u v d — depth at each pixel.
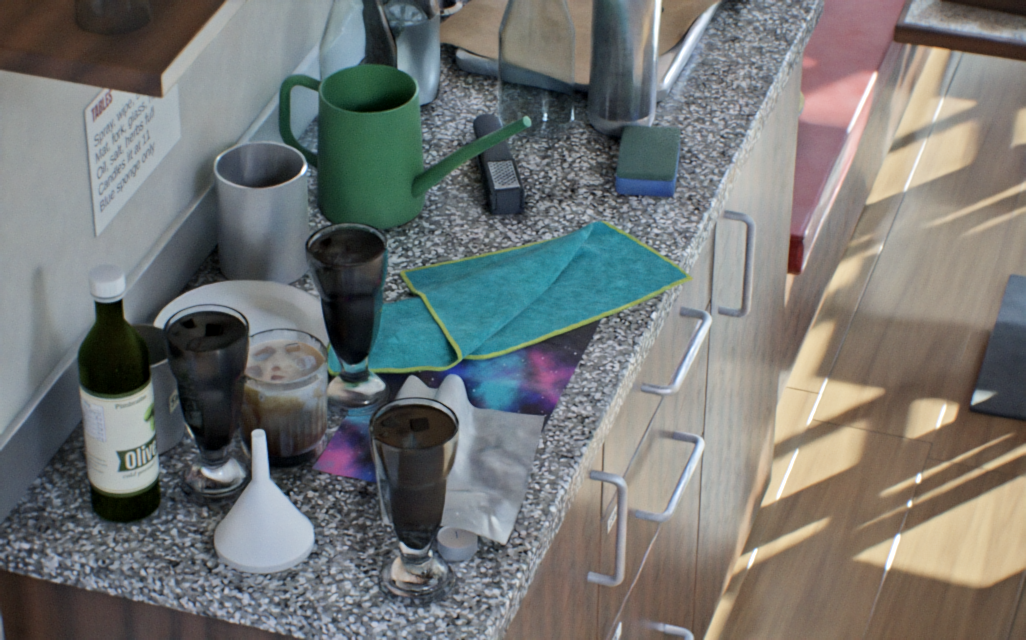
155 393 2.809
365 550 2.731
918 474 4.314
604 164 3.322
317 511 2.780
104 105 2.831
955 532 4.198
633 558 3.294
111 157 2.871
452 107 3.430
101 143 2.841
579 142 3.363
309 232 3.198
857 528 4.205
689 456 3.505
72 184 2.798
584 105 3.435
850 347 4.591
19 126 2.659
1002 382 4.488
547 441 2.876
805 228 4.041
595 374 2.973
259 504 2.694
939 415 4.439
